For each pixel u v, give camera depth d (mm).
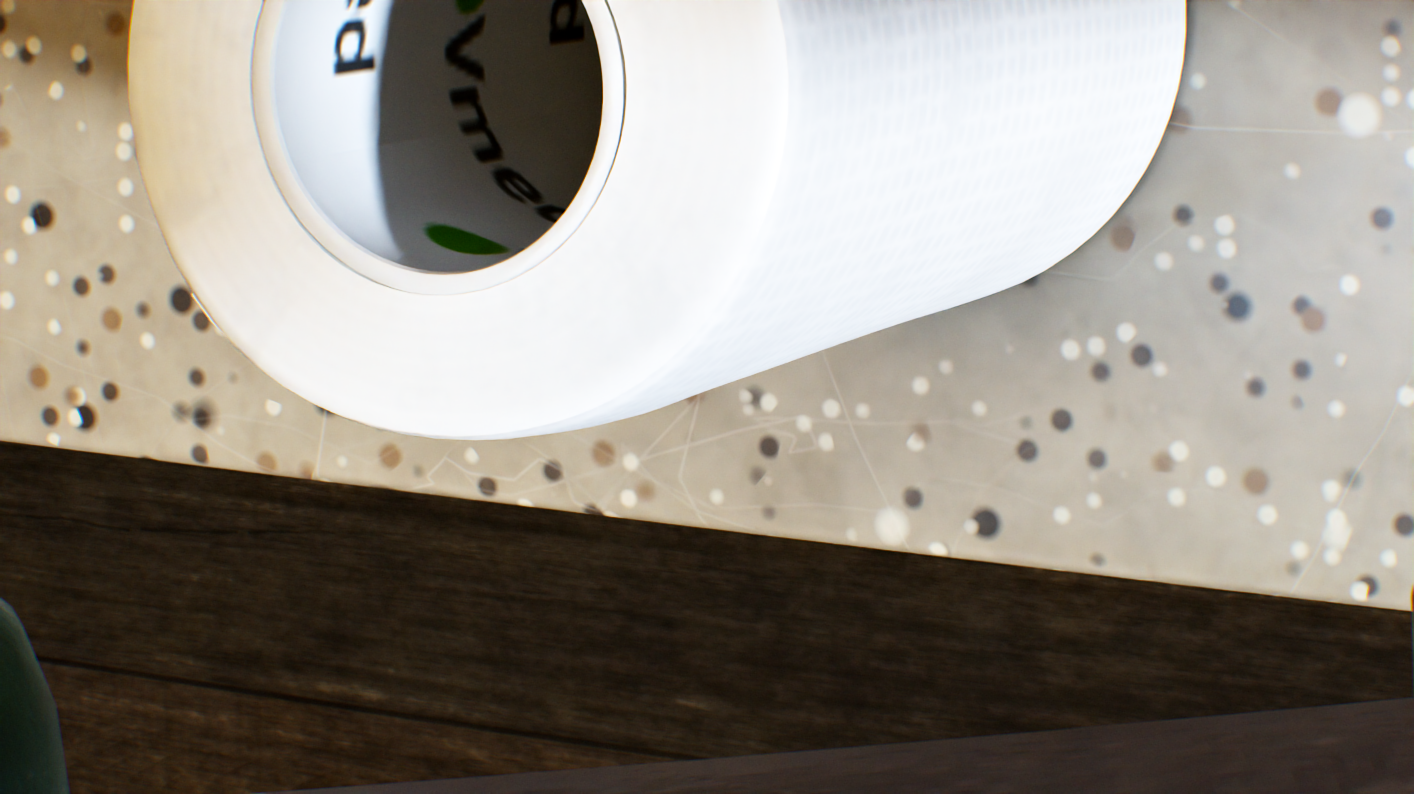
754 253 229
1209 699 1271
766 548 1330
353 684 1405
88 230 337
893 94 241
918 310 275
